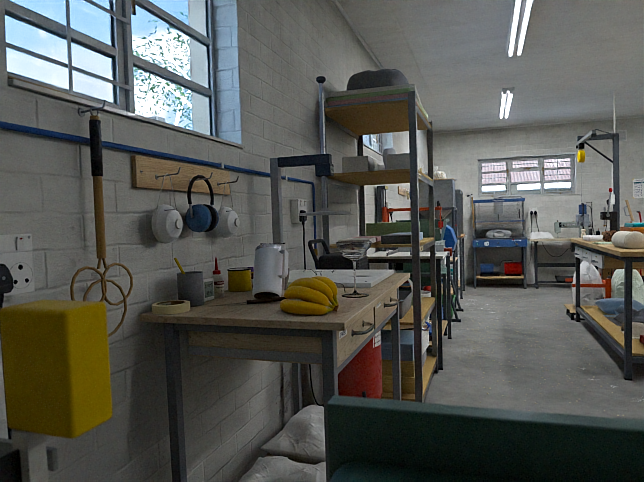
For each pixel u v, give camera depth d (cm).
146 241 139.5
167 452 146.7
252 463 199.4
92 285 114.3
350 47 358.1
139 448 134.9
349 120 308.9
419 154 724.9
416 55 435.3
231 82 195.6
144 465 136.7
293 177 247.5
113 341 126.4
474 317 545.0
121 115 130.6
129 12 149.4
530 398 298.1
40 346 51.0
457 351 409.4
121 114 129.4
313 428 188.4
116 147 125.9
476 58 448.0
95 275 120.9
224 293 170.4
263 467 160.2
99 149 115.6
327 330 121.7
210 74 195.8
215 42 196.9
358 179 309.3
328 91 305.5
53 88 123.8
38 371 51.3
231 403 184.1
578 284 500.6
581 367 354.1
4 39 98.0
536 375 340.5
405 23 362.6
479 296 686.8
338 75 327.2
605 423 42.5
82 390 51.6
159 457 143.1
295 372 226.7
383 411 48.0
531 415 45.0
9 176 99.0
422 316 286.1
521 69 485.4
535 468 43.7
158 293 144.3
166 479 145.9
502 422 44.5
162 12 165.5
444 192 609.2
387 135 516.6
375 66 440.2
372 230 343.2
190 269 160.2
